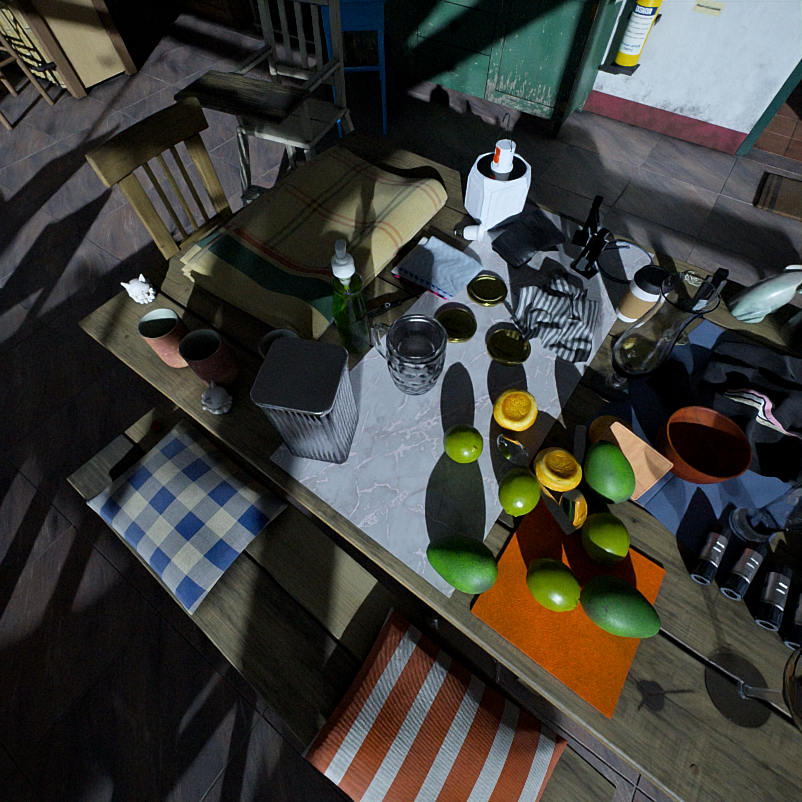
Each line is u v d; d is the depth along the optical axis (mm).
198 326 807
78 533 1356
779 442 669
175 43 3268
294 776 1047
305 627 823
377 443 677
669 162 2397
